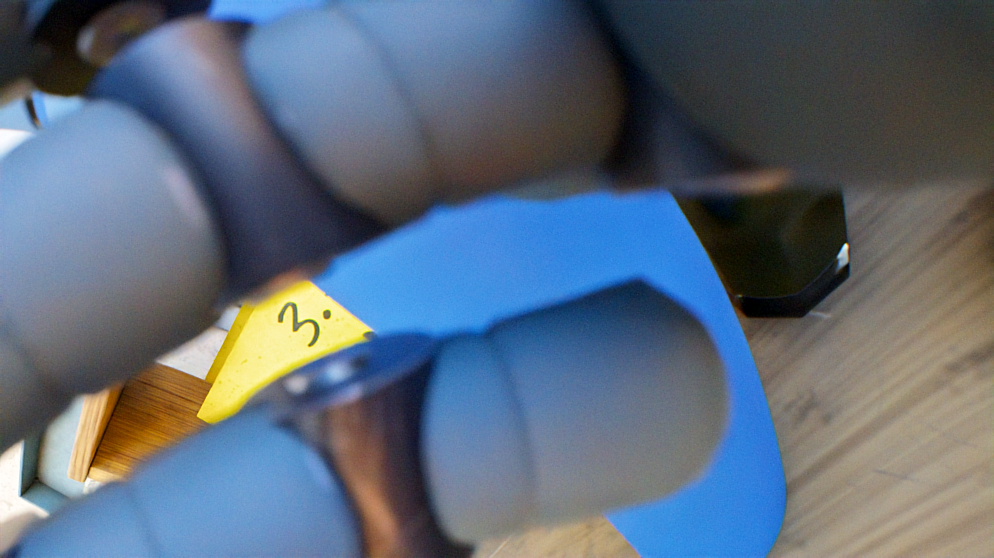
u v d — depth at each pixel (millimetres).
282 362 325
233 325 381
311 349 304
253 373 345
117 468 374
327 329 285
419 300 51
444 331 54
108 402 301
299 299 278
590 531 125
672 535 58
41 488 842
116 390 337
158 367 463
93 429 321
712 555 52
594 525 123
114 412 407
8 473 1315
